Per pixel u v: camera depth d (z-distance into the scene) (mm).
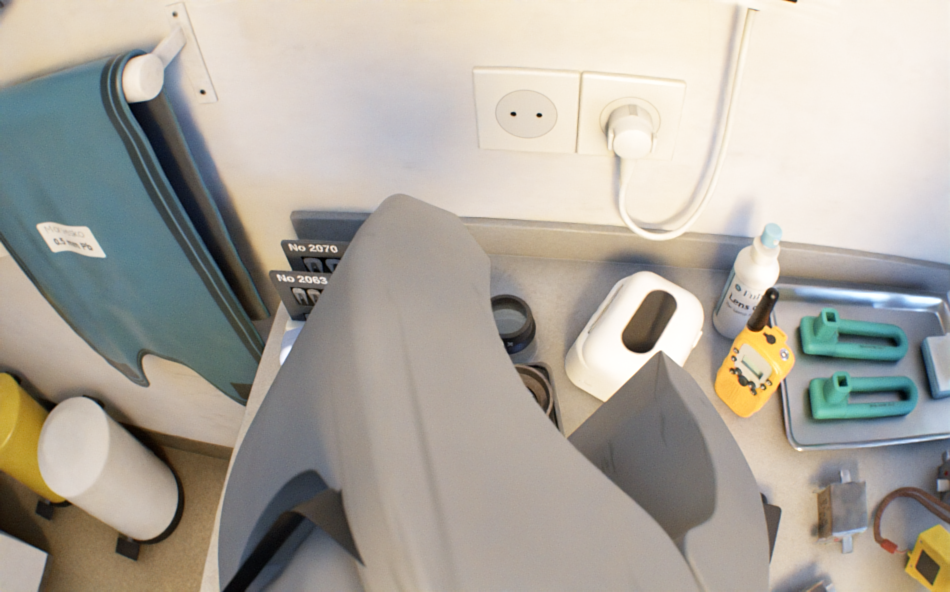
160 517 1276
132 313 643
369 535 62
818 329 513
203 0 357
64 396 1361
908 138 415
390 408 70
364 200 602
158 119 463
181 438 1377
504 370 89
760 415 502
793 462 471
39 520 1326
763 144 470
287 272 500
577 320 575
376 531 61
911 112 391
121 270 567
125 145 427
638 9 392
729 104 445
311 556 64
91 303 649
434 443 70
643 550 75
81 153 434
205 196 535
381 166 560
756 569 86
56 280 622
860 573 393
